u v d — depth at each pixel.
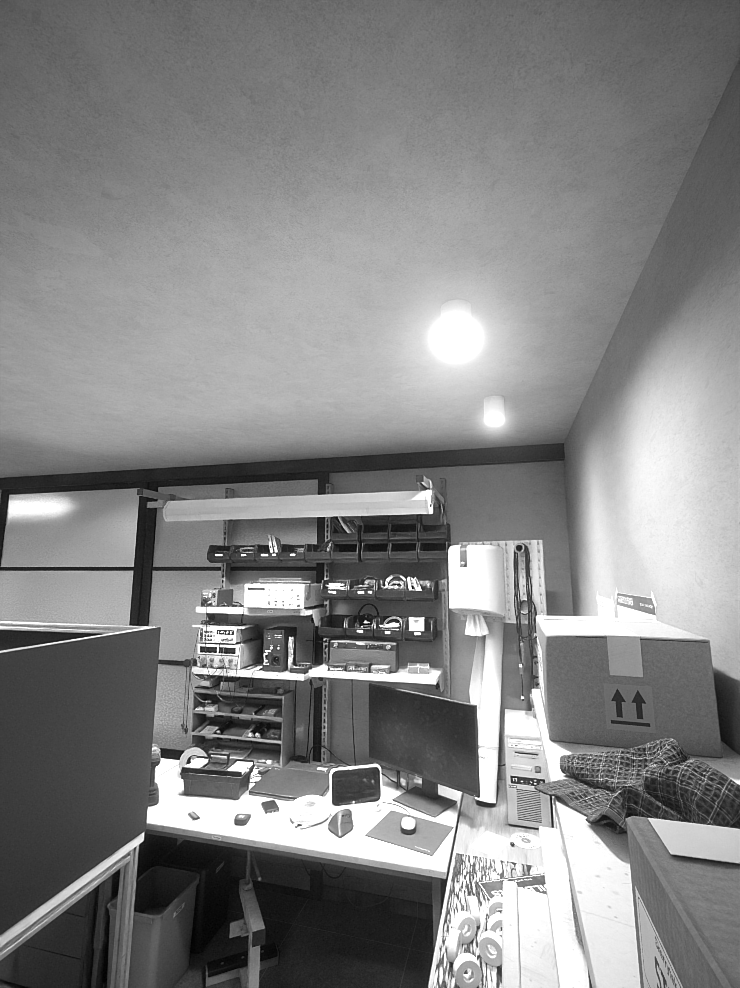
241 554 2.821
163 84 0.714
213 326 1.411
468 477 2.859
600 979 0.339
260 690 2.810
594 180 0.884
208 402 2.050
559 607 2.624
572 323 1.389
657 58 0.678
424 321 1.378
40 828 1.348
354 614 2.918
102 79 0.708
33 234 1.032
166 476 3.351
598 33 0.646
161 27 0.640
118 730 1.618
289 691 2.787
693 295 0.857
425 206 0.945
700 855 0.270
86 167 0.860
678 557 0.981
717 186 0.754
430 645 2.773
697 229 0.831
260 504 2.294
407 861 1.813
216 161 0.844
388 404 2.067
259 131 0.787
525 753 2.134
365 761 2.774
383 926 2.512
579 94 0.727
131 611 3.277
